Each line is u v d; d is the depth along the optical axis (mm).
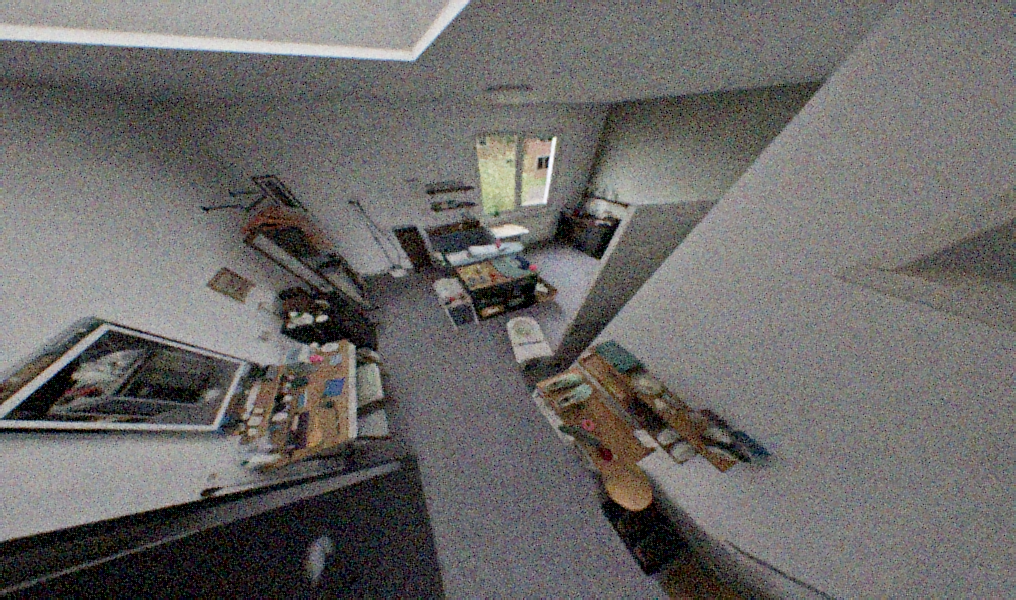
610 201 3667
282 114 2062
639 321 874
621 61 982
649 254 969
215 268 1517
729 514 930
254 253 1961
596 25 608
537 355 1970
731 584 1157
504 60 912
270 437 1304
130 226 1164
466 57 857
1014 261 1817
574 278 3712
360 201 2903
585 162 3713
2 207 810
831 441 520
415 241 3581
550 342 2639
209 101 1813
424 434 1881
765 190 430
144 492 794
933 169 294
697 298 638
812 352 478
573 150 3455
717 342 646
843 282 400
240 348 1402
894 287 355
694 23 615
